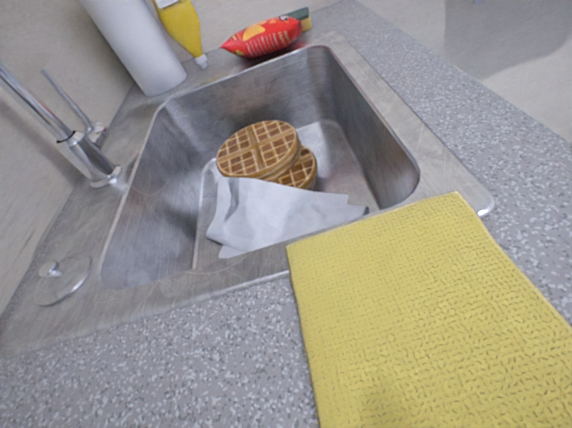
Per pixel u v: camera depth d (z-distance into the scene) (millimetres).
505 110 320
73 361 266
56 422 233
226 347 234
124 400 229
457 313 197
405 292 216
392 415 171
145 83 658
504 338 180
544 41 921
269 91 650
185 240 536
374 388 183
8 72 351
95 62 670
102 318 285
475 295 201
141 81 657
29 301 333
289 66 621
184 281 288
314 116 702
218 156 608
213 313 258
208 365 229
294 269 255
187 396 218
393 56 474
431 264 224
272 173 541
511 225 233
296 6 754
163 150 578
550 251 212
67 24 617
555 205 233
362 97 430
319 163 615
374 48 513
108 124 644
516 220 234
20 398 257
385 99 395
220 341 239
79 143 416
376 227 257
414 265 228
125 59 622
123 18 568
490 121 315
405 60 454
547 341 174
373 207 499
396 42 504
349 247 252
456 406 166
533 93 1050
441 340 189
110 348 264
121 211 407
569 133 1216
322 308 225
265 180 554
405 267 229
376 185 490
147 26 599
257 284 264
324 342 209
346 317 216
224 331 244
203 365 230
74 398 242
